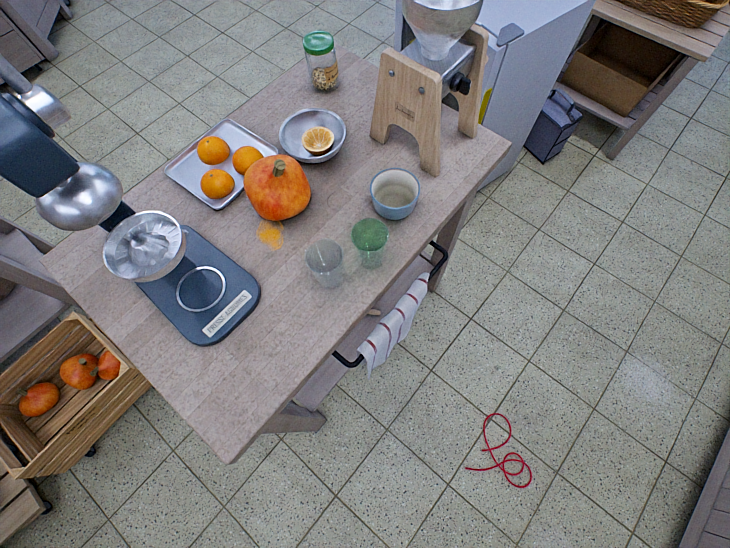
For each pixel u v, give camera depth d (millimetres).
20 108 339
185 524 1324
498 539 1295
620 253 1735
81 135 2071
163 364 663
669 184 1889
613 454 1397
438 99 653
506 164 1830
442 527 1311
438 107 669
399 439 1427
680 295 1648
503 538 1296
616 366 1528
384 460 1399
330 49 835
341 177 824
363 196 803
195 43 2372
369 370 856
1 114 314
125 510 1344
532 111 1528
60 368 1355
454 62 663
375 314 1344
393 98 718
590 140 2011
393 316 769
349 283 721
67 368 1345
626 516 1318
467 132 858
